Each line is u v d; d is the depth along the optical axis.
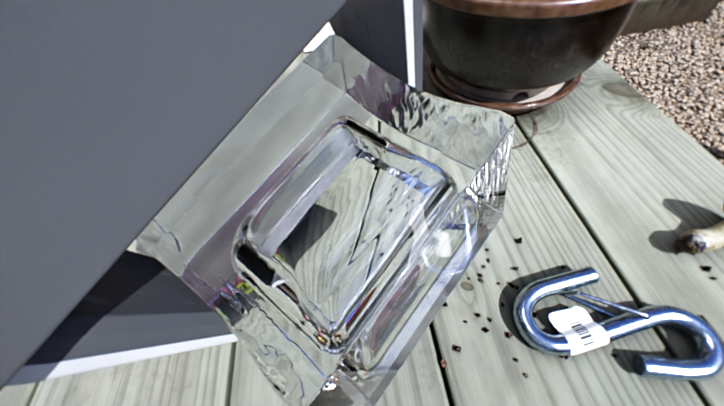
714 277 0.192
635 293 0.194
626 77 1.485
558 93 0.282
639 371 0.166
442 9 0.238
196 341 0.070
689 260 0.202
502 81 0.252
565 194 0.244
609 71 0.324
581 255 0.211
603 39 0.227
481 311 0.196
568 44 0.220
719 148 1.185
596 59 0.246
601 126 0.280
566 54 0.227
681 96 1.377
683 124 1.280
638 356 0.167
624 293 0.194
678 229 0.215
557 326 0.181
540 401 0.166
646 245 0.211
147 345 0.056
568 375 0.172
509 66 0.237
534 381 0.172
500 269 0.211
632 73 1.493
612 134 0.273
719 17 1.710
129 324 0.051
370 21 0.075
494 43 0.228
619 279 0.200
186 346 0.067
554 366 0.175
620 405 0.162
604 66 0.330
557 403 0.165
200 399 0.183
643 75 1.479
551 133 0.281
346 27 0.083
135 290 0.059
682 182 0.237
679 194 0.231
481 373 0.177
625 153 0.259
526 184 0.250
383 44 0.079
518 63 0.234
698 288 0.191
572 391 0.167
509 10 0.202
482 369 0.178
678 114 1.314
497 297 0.200
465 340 0.187
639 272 0.201
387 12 0.068
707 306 0.185
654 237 0.213
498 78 0.250
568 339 0.172
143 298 0.058
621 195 0.236
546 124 0.288
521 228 0.228
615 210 0.229
